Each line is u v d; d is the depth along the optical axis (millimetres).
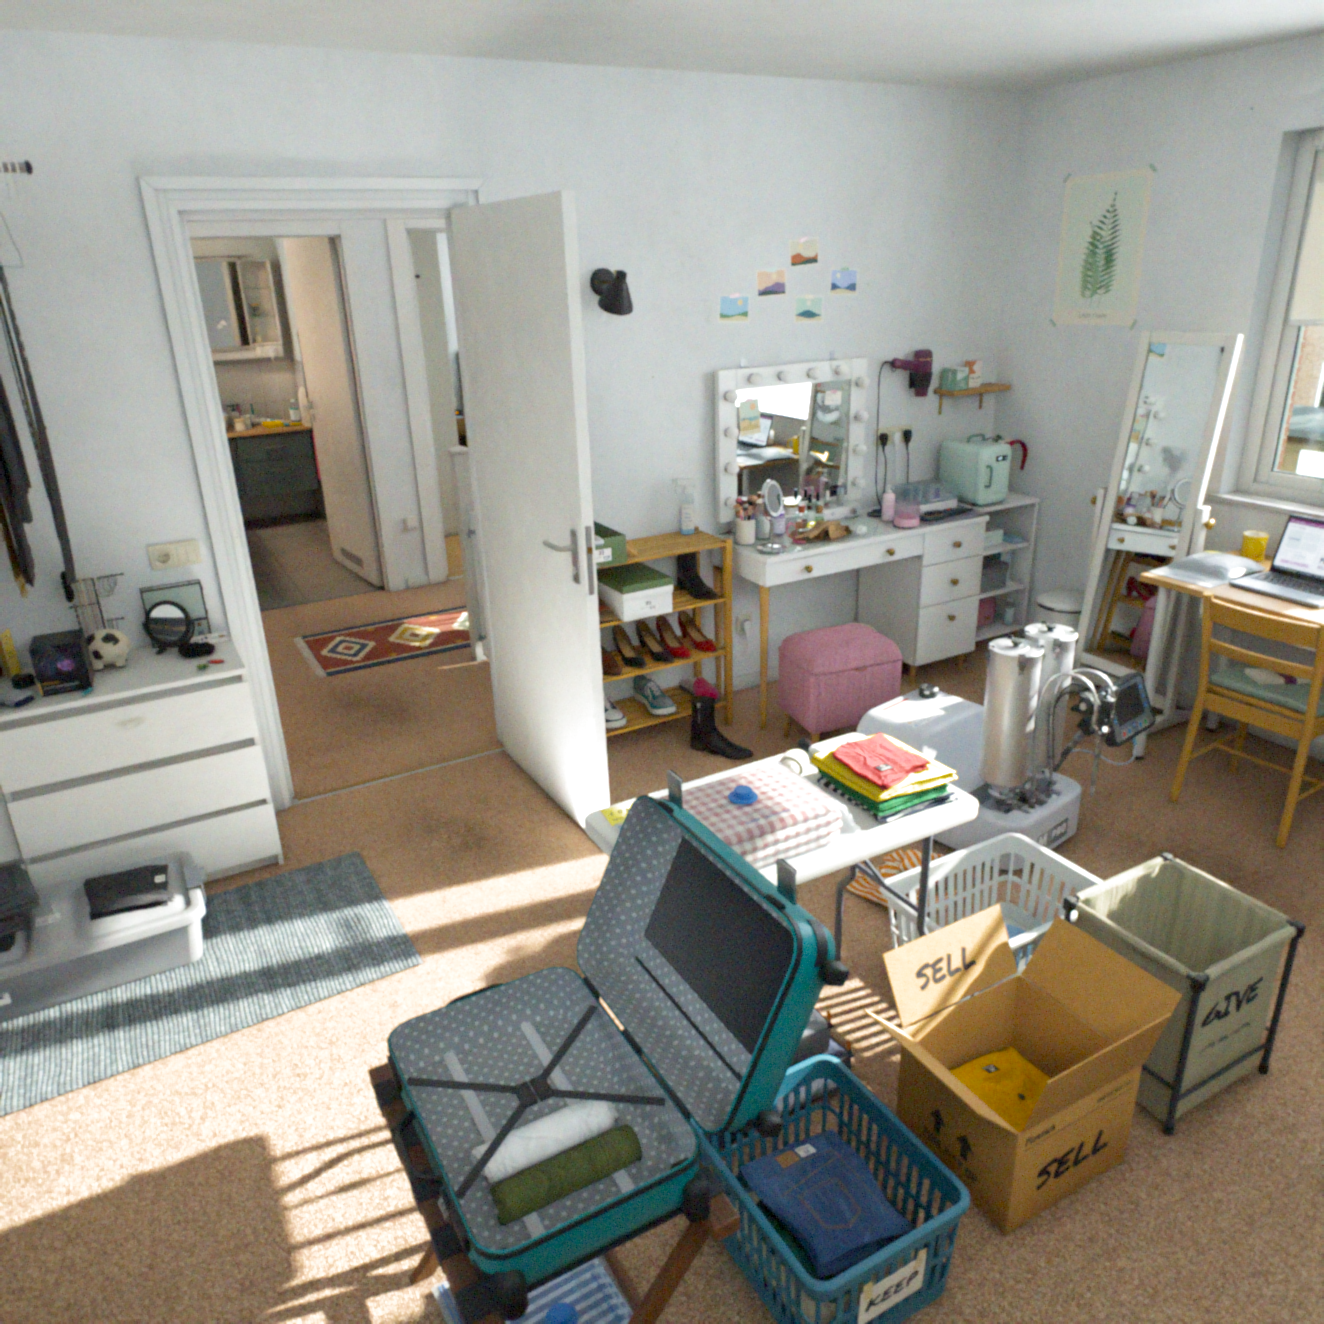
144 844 3123
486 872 3302
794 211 4018
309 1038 2613
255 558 7036
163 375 3120
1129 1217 2058
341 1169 2229
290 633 5550
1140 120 3946
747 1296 1927
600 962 1933
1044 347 4555
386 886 3245
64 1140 2328
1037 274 4507
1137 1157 2193
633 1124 1674
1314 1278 1925
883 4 2752
